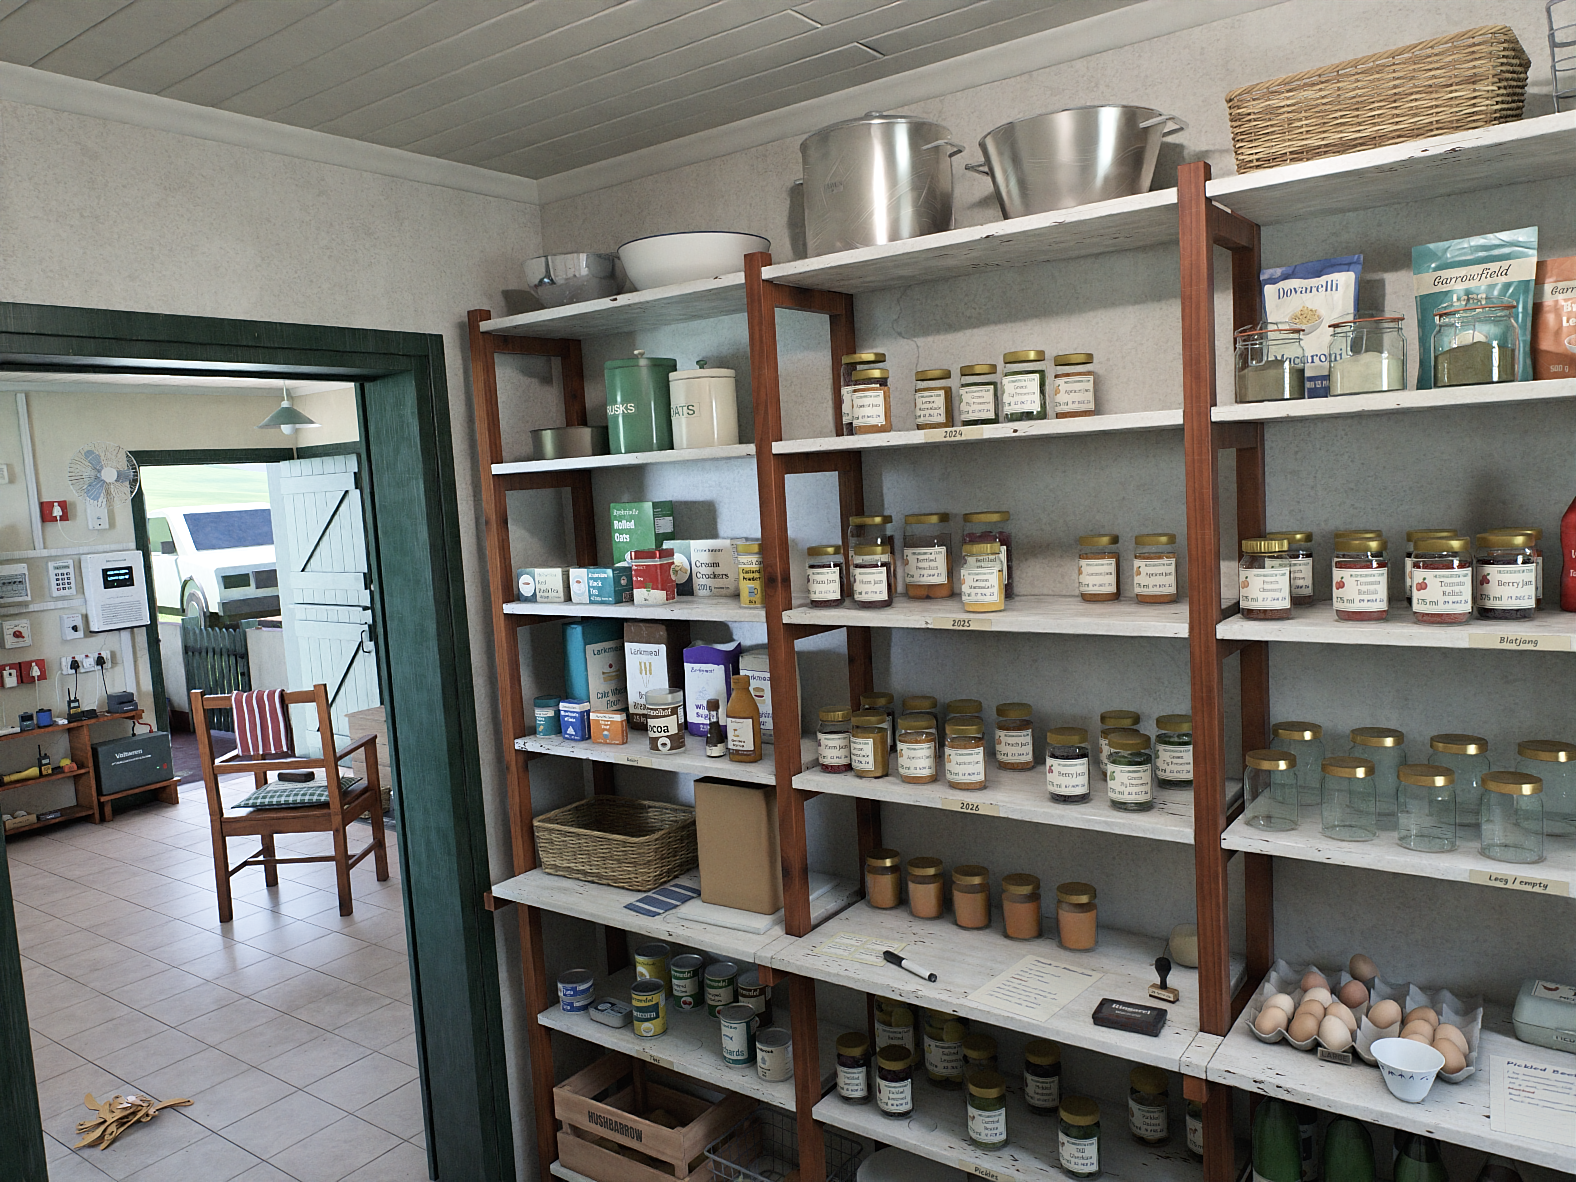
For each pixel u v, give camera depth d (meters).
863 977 2.043
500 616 2.655
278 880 5.358
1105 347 2.079
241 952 4.522
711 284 2.184
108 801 6.545
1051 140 1.784
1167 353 2.016
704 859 2.395
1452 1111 1.534
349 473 7.064
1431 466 1.797
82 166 2.033
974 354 2.233
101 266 2.060
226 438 7.320
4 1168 1.935
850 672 2.431
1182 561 2.042
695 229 2.601
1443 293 1.674
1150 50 1.975
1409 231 1.778
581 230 2.810
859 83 2.248
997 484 2.235
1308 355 1.764
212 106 2.167
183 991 4.190
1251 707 1.953
